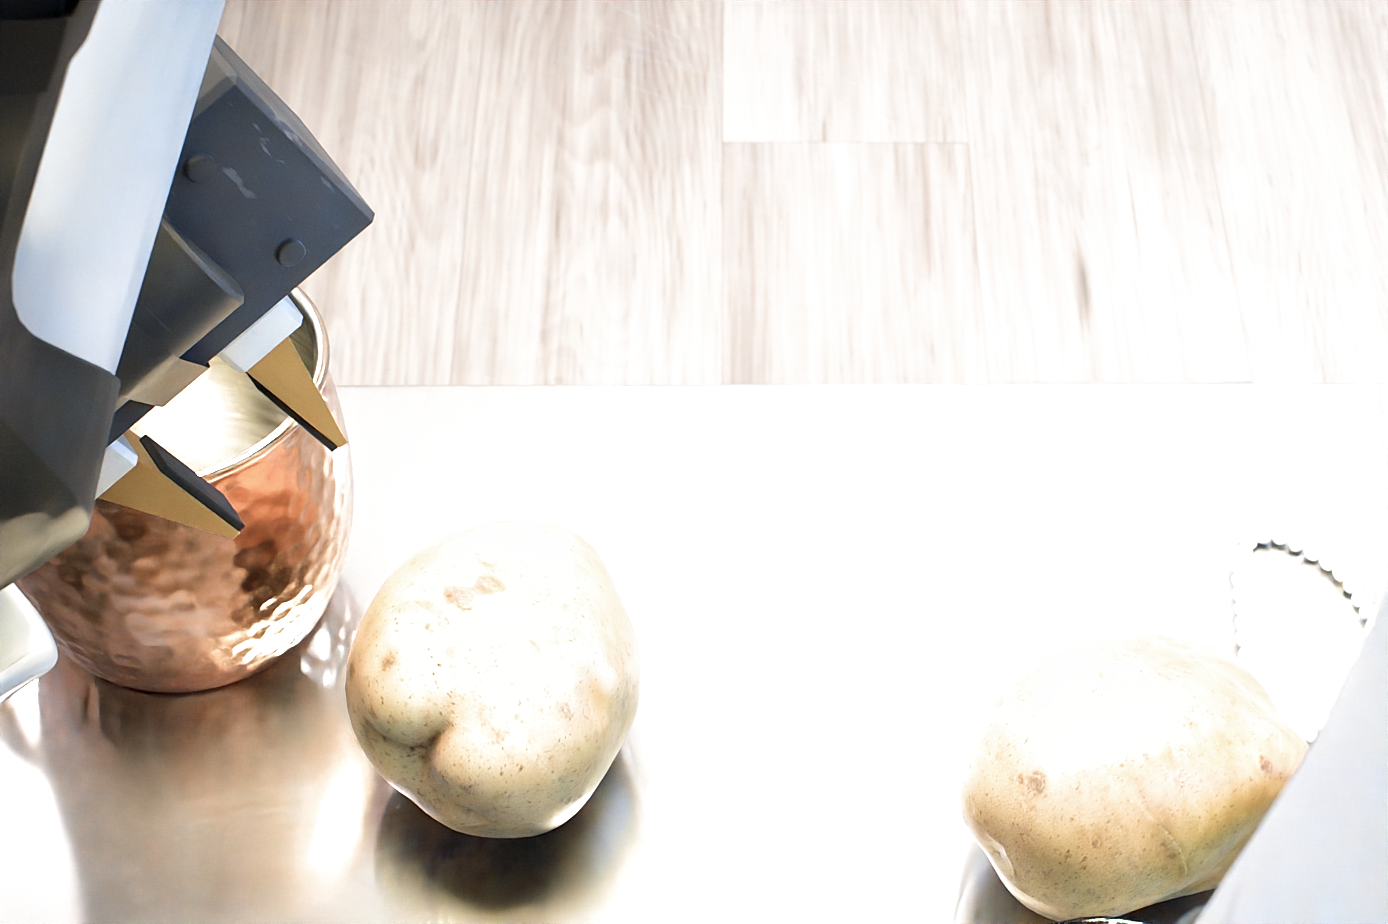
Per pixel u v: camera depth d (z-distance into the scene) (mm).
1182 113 2377
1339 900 198
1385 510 869
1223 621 835
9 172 318
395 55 2368
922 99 2370
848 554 844
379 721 729
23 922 740
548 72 2365
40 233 377
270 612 771
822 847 771
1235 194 2311
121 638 760
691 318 2175
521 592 732
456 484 854
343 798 773
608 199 2262
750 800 781
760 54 2397
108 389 404
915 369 2152
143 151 408
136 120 405
